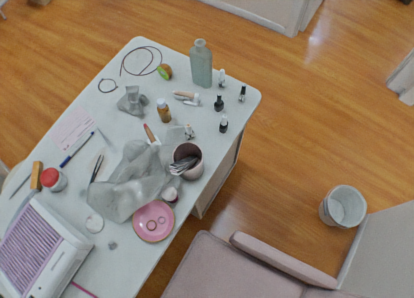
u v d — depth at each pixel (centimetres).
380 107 169.8
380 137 160.8
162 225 67.5
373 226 124.0
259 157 156.2
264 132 162.5
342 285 119.9
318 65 183.5
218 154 75.5
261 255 78.3
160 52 90.3
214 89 84.1
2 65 190.8
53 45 196.2
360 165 153.5
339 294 70.1
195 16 203.8
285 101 171.2
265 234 139.1
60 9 215.2
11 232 60.1
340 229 139.0
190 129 71.4
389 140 159.9
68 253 56.5
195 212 116.1
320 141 159.9
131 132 78.5
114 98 83.4
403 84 166.2
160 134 78.1
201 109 81.3
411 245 85.6
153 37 195.1
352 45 192.4
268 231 139.7
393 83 170.2
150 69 87.7
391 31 201.4
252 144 159.5
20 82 182.3
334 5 212.0
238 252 94.2
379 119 166.1
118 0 215.5
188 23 200.6
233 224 141.4
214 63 183.9
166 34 196.0
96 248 65.5
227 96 83.1
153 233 66.7
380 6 215.2
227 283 89.6
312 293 83.6
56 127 79.5
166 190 64.4
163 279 130.5
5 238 59.3
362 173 151.5
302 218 142.0
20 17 215.3
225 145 76.6
